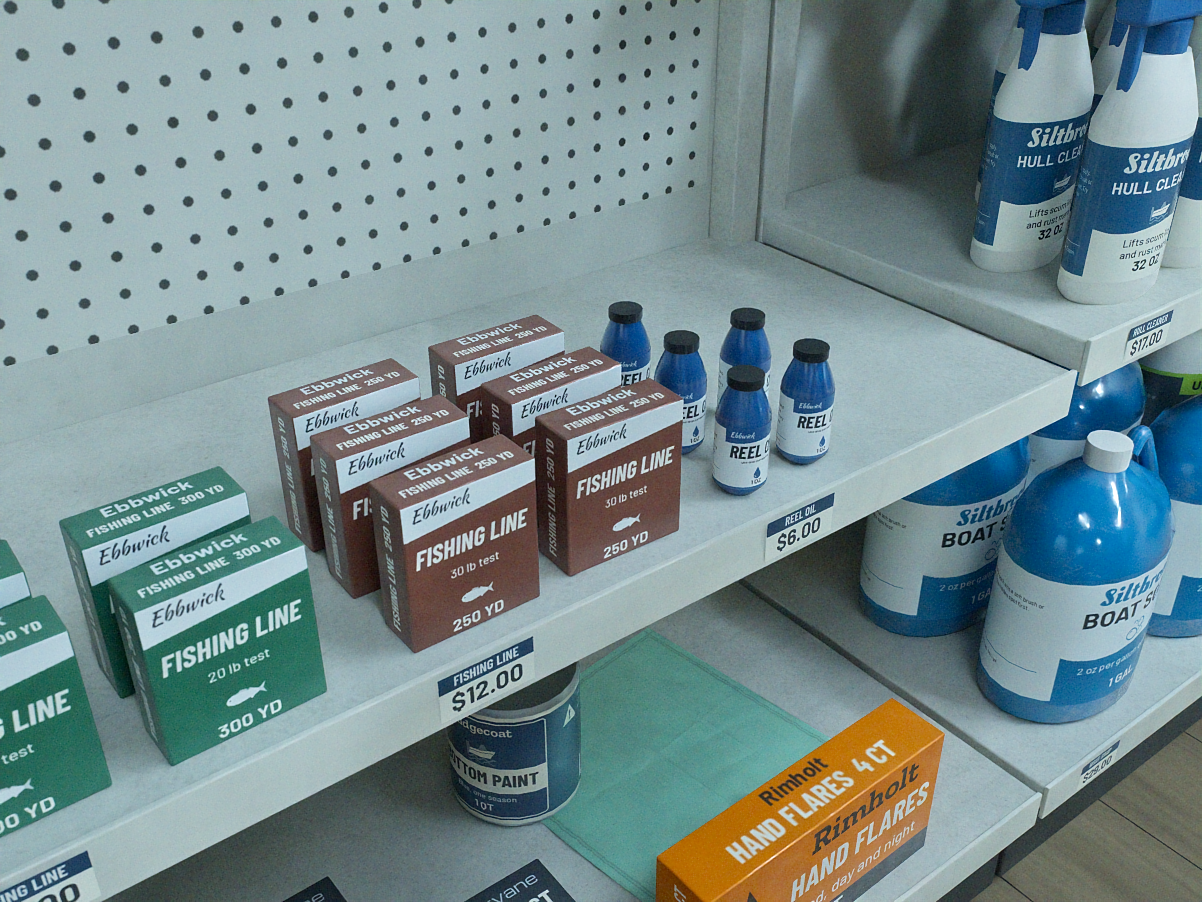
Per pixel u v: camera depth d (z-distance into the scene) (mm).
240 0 738
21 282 727
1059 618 1007
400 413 619
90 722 495
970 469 1080
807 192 1110
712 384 829
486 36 851
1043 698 1051
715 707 1085
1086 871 1094
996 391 820
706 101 1002
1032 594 1008
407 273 892
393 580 577
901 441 762
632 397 634
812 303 945
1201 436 1088
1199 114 891
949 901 1034
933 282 931
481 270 932
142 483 721
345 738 553
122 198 743
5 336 735
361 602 623
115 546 526
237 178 782
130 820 498
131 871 509
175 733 518
